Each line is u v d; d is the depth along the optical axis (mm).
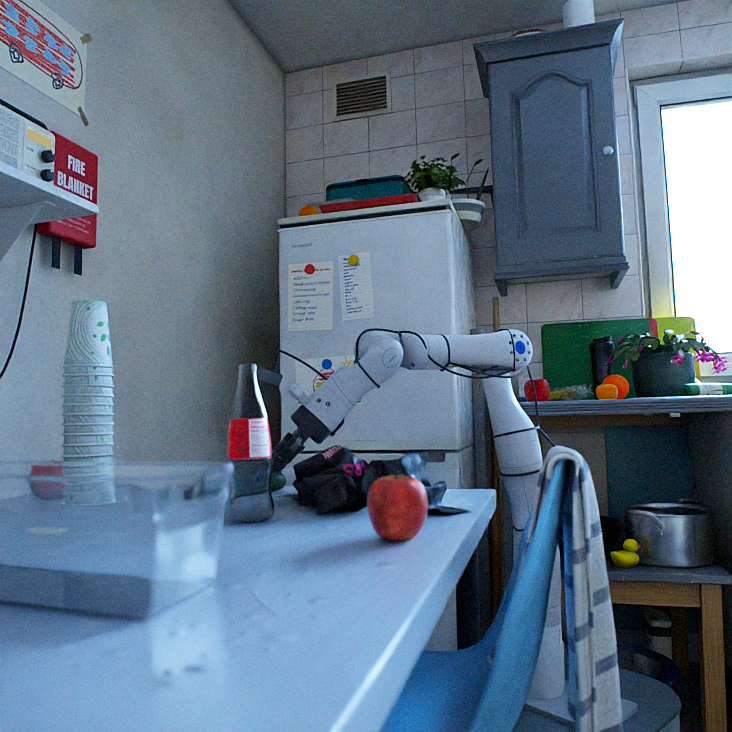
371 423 1789
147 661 344
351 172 2551
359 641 370
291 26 2342
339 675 322
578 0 2073
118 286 1558
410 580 505
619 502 2176
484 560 2020
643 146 2298
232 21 2212
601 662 743
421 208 1800
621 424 2165
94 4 1501
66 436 964
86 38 1468
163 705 290
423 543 649
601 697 736
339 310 1842
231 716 278
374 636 378
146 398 1651
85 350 969
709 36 2183
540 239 2000
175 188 1823
